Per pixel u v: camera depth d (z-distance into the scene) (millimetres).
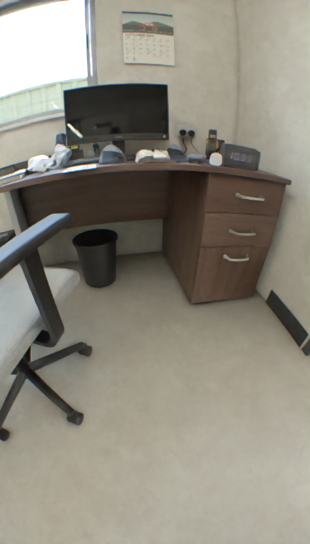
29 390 840
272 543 374
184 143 1084
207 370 894
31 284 380
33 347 1008
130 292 1287
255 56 495
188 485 576
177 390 835
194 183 826
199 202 826
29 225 1180
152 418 757
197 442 681
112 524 490
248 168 693
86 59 655
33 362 804
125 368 918
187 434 706
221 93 824
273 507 470
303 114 502
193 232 959
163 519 499
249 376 856
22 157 990
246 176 674
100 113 777
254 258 993
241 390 813
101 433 719
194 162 662
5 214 1222
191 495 550
